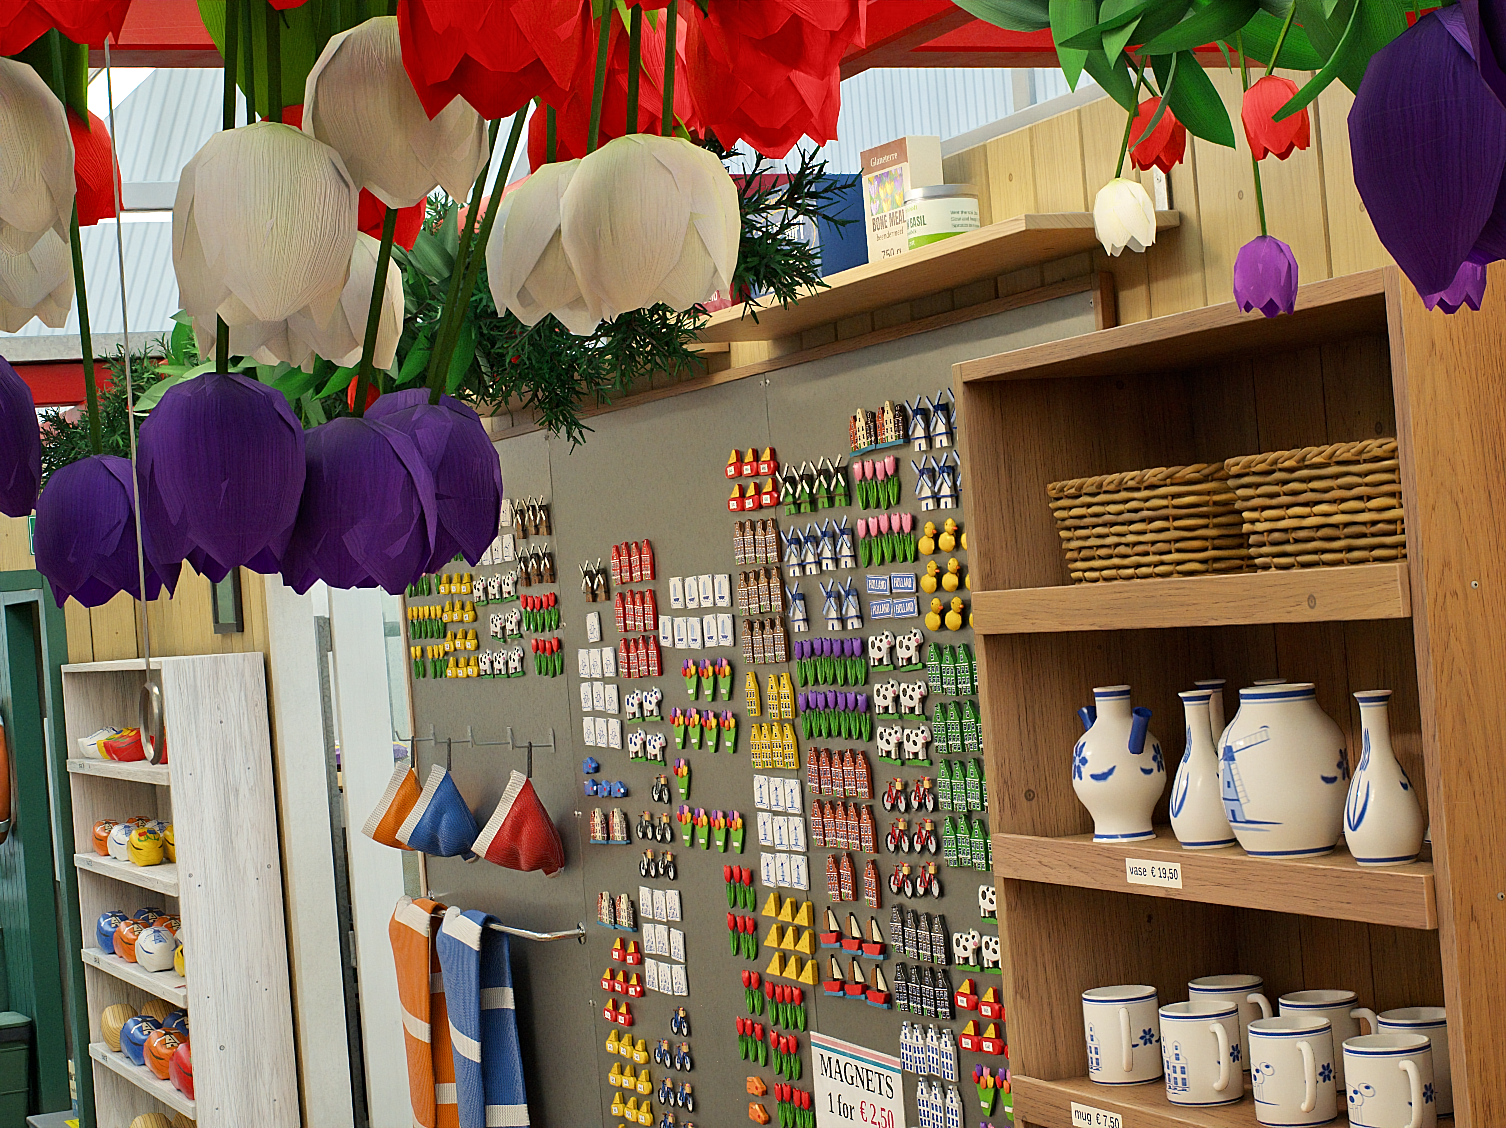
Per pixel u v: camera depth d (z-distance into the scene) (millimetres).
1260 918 3127
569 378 3122
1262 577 2552
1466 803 2360
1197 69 1952
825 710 4141
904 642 3868
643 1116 4907
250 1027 7177
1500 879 2371
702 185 1038
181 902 7122
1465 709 2364
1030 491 3096
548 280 1189
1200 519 2783
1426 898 2367
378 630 7249
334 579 1021
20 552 8425
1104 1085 3018
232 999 7162
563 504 5099
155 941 7675
